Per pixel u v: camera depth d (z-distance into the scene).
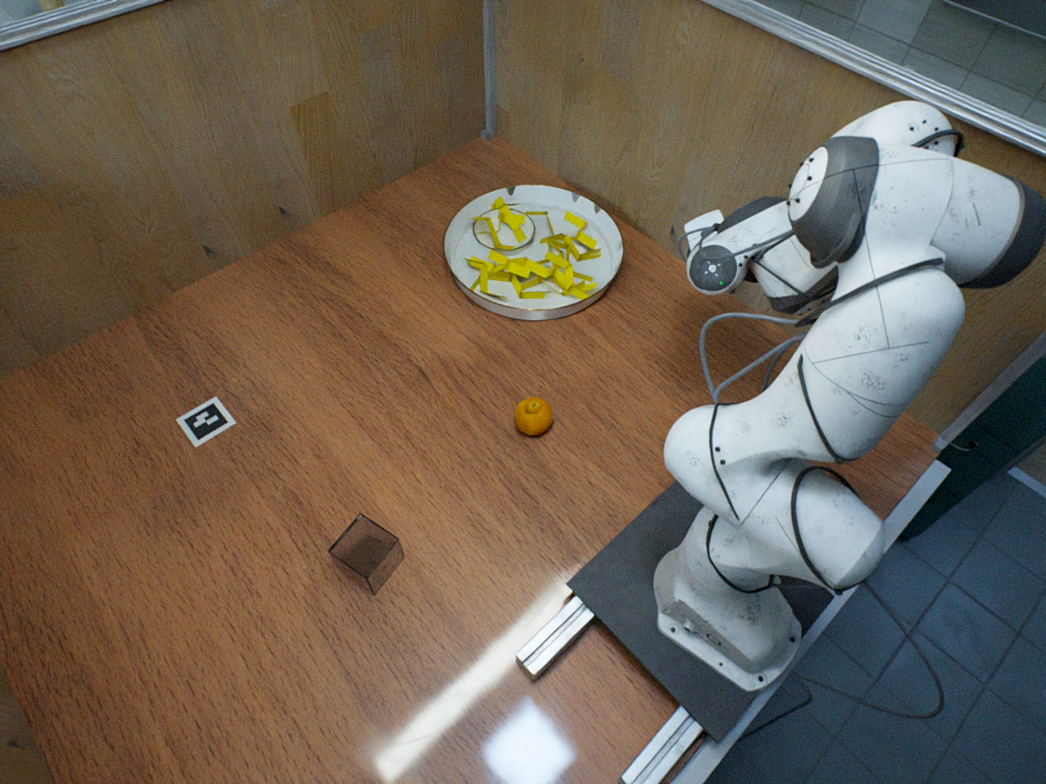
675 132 1.340
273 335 1.373
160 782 0.914
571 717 0.971
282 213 1.501
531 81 1.577
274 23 1.235
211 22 1.161
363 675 0.997
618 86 1.386
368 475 1.191
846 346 0.595
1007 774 1.664
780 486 0.716
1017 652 1.834
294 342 1.364
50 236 1.194
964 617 1.884
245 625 1.035
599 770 0.933
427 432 1.246
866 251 0.593
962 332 1.123
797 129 1.142
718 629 0.929
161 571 1.082
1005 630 1.867
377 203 1.622
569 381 1.323
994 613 1.893
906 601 1.906
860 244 0.592
